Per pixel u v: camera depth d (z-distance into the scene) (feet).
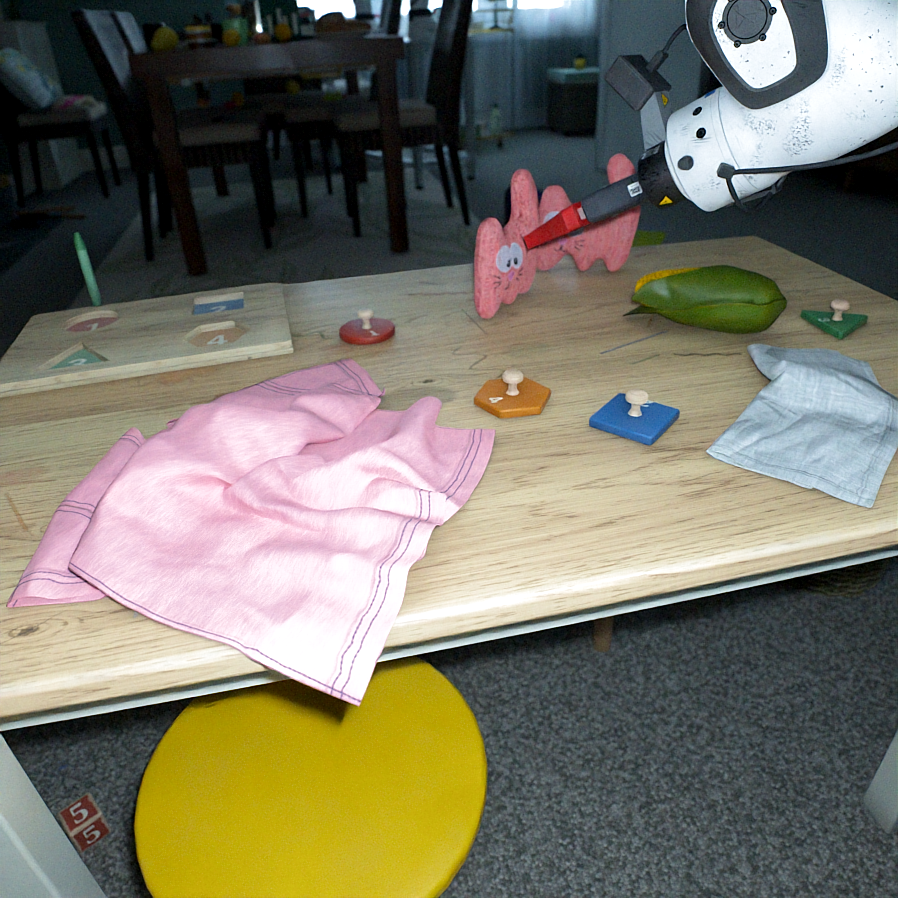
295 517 1.408
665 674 3.179
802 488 1.502
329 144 16.451
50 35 14.621
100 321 2.516
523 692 3.131
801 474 1.511
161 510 1.424
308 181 13.414
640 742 2.886
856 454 1.555
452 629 1.262
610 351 2.142
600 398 1.888
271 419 1.556
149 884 1.568
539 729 2.964
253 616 1.229
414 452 1.543
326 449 1.691
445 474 1.583
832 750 2.802
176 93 15.728
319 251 9.231
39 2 14.277
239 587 1.300
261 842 1.638
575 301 2.520
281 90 12.671
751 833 2.532
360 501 1.470
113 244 10.154
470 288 2.685
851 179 10.940
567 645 3.354
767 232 9.244
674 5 10.976
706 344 2.159
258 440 1.534
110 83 8.050
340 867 1.582
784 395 1.805
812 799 2.629
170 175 7.885
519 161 14.346
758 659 3.223
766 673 3.152
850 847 2.463
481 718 3.024
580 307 2.468
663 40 11.330
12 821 1.479
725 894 2.356
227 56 7.333
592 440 1.707
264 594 1.282
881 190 11.176
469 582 1.300
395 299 2.615
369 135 9.063
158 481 1.429
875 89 1.488
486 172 13.465
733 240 3.104
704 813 2.609
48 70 14.412
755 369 1.999
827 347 2.108
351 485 1.482
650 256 2.943
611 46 11.983
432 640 1.500
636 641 3.355
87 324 2.496
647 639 3.362
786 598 3.546
